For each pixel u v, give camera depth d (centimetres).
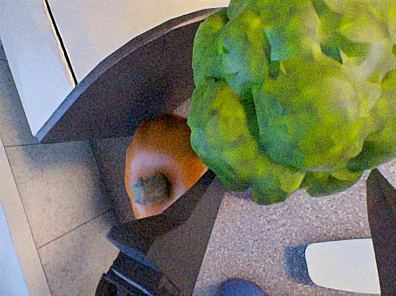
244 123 8.6
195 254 10.7
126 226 8.2
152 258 7.3
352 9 7.1
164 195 24.7
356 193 23.9
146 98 23.7
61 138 21.3
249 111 8.6
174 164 23.3
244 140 8.5
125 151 39.2
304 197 26.4
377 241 8.6
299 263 27.4
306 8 7.3
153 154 24.2
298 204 26.8
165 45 16.6
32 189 30.8
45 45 17.9
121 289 9.1
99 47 16.0
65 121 18.8
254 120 8.5
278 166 8.4
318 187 10.2
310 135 7.0
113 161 40.8
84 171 39.6
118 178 40.7
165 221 9.0
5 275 28.4
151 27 15.8
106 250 37.3
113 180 41.4
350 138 7.1
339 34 7.0
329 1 7.1
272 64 8.0
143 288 8.0
